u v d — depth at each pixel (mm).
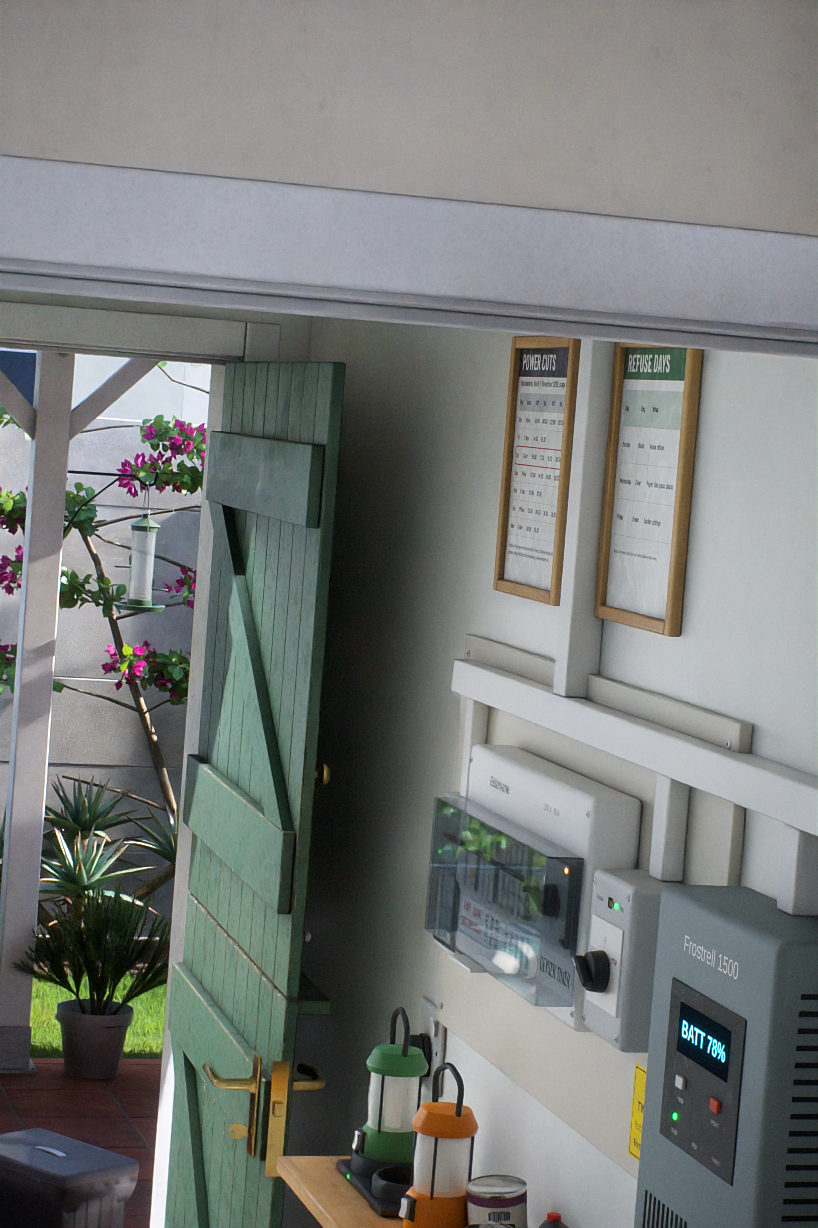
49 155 1721
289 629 4182
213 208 1739
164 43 1735
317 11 1760
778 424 2922
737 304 1840
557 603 3529
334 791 4559
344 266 1765
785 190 1857
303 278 1758
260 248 1749
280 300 1812
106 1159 6145
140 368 7987
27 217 1708
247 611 4466
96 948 7808
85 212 1717
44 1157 6123
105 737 10052
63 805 10033
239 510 4624
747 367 3009
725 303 1838
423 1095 3998
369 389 4485
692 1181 2737
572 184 1816
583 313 1826
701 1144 2717
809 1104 2591
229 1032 4366
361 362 4541
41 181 1708
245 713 4475
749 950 2635
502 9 1793
